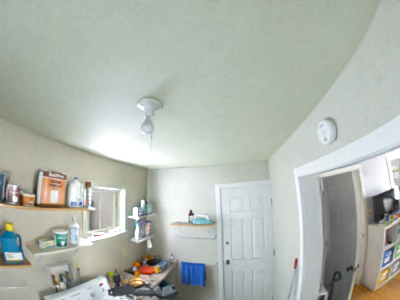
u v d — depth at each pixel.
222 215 1.960
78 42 0.292
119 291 0.530
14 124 0.601
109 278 1.122
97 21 0.253
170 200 2.205
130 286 0.582
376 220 1.134
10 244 0.326
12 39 0.164
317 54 0.362
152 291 0.612
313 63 0.402
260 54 0.397
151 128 0.595
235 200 1.986
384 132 0.249
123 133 0.939
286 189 1.289
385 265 0.679
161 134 0.990
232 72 0.478
